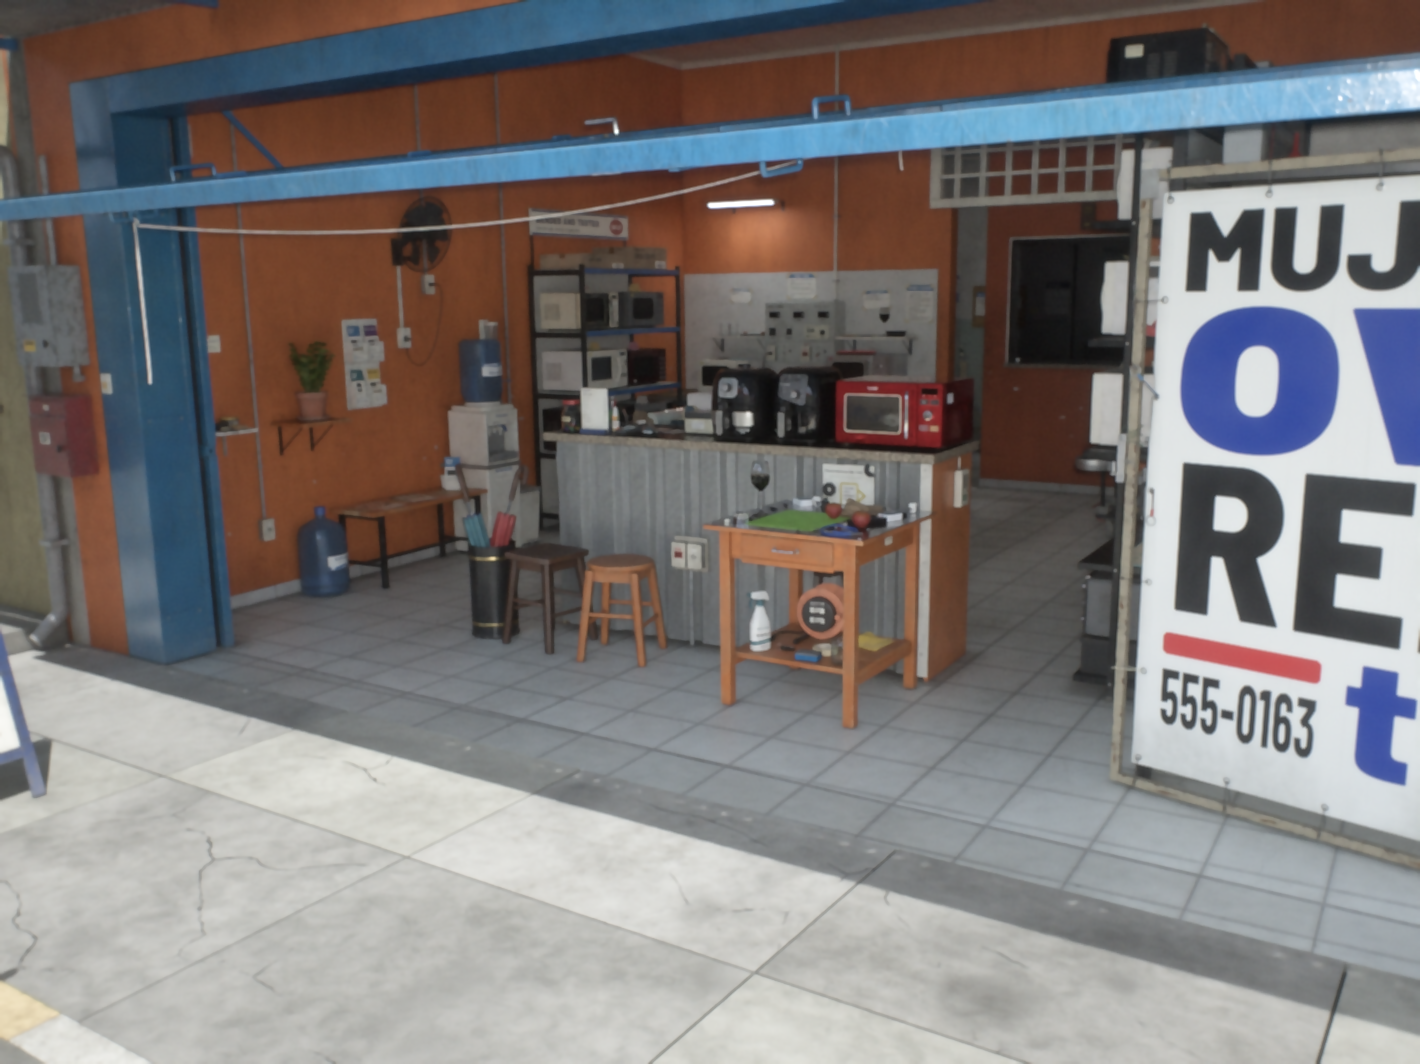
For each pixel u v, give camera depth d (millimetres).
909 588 5189
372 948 3225
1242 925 3287
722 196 10039
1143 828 3886
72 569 6051
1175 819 3949
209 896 3517
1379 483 3503
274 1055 2775
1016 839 3818
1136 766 4164
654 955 3175
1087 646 5173
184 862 3731
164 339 5596
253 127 6607
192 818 4047
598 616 5672
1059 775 4317
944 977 3057
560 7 3924
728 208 10031
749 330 10107
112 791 4278
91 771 4462
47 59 5464
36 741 4773
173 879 3623
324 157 7029
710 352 10328
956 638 5644
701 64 9921
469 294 8149
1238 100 2011
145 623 5789
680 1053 2764
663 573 6019
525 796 4196
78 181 5491
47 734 4849
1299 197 3546
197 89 4947
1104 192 8520
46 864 3729
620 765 4457
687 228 10254
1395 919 3308
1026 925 3302
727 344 10233
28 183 5700
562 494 6251
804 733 4759
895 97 9174
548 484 9024
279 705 5161
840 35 8995
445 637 6160
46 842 3881
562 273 8479
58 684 5480
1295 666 3745
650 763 4472
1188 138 3830
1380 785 3618
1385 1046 2758
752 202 9589
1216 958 3128
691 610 5904
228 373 6611
